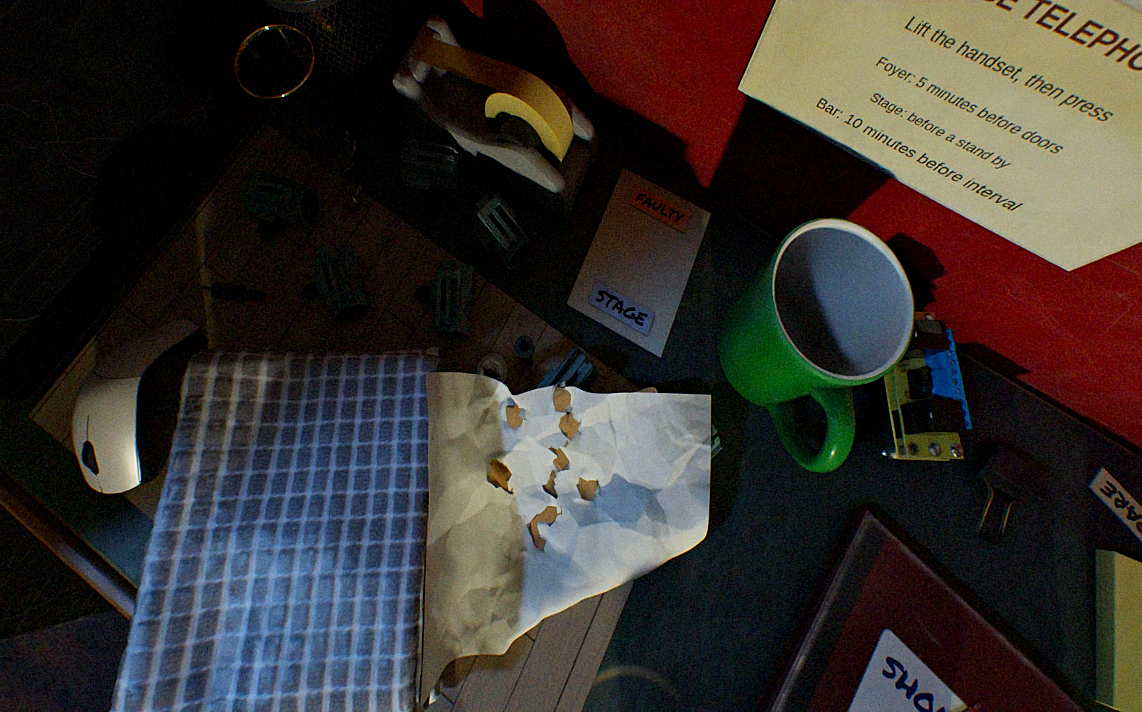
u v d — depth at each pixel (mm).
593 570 274
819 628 267
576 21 304
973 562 291
